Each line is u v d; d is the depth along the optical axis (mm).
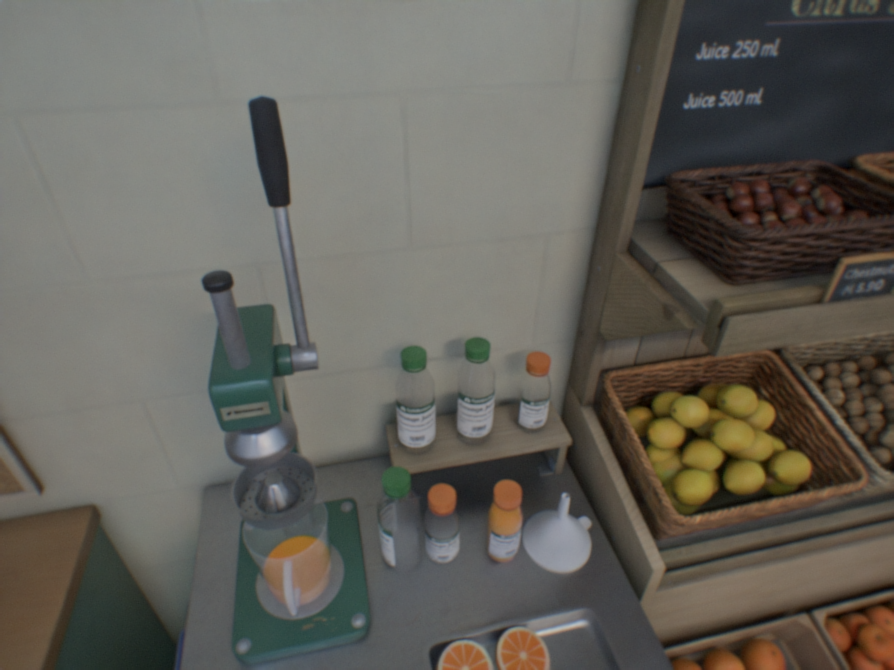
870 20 777
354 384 988
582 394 1038
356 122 725
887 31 792
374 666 799
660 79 704
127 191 712
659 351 1089
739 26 741
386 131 740
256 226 777
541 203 856
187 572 1196
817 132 867
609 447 1002
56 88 631
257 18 634
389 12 659
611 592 887
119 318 814
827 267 747
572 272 948
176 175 714
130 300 801
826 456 977
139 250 761
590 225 900
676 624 1042
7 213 696
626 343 1055
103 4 595
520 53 719
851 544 1012
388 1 652
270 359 626
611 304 882
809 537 980
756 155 867
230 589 889
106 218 726
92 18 600
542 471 1076
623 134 783
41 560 927
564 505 887
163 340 851
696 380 1103
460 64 711
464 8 674
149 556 1138
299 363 670
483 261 895
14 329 788
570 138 804
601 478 1005
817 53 788
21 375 833
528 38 711
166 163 703
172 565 1171
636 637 832
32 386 848
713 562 923
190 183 724
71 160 677
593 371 997
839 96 837
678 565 929
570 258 930
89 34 608
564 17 705
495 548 906
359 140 739
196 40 633
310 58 669
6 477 919
